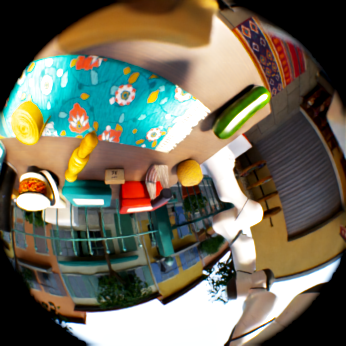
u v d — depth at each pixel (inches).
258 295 3.86
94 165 8.97
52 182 6.07
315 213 24.31
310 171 31.73
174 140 9.08
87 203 12.82
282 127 49.44
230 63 3.08
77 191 9.33
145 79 3.74
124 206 12.43
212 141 10.51
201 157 13.28
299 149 39.27
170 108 5.94
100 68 2.24
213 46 2.20
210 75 4.03
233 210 16.25
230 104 5.85
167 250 23.88
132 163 10.82
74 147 5.92
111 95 3.93
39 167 4.89
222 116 6.16
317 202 24.20
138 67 3.04
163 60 3.00
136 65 2.93
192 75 4.03
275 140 57.02
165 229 26.54
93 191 10.77
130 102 4.80
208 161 19.56
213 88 4.92
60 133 4.09
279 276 30.31
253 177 69.05
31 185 3.28
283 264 32.84
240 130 9.36
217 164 18.28
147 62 2.93
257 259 53.97
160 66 3.30
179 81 4.33
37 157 3.94
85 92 2.98
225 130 6.31
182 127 7.87
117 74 2.96
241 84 4.42
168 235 26.16
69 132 4.51
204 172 28.06
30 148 2.72
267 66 13.59
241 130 9.37
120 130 6.45
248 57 2.32
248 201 14.63
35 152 3.43
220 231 16.31
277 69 12.32
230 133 6.45
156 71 3.53
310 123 24.06
